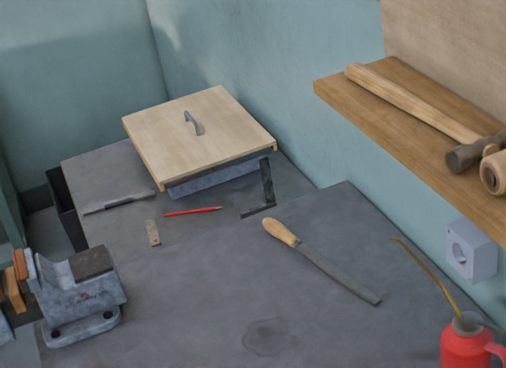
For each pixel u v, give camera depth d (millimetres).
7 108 3108
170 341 1250
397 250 1354
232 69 2174
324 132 1629
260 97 2002
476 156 831
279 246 1427
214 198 1836
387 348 1151
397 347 1148
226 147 1868
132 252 1699
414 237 1362
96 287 1287
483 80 931
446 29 973
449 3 942
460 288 1245
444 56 1003
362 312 1232
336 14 1350
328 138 1619
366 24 1249
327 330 1210
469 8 902
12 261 2787
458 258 1122
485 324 1000
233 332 1245
